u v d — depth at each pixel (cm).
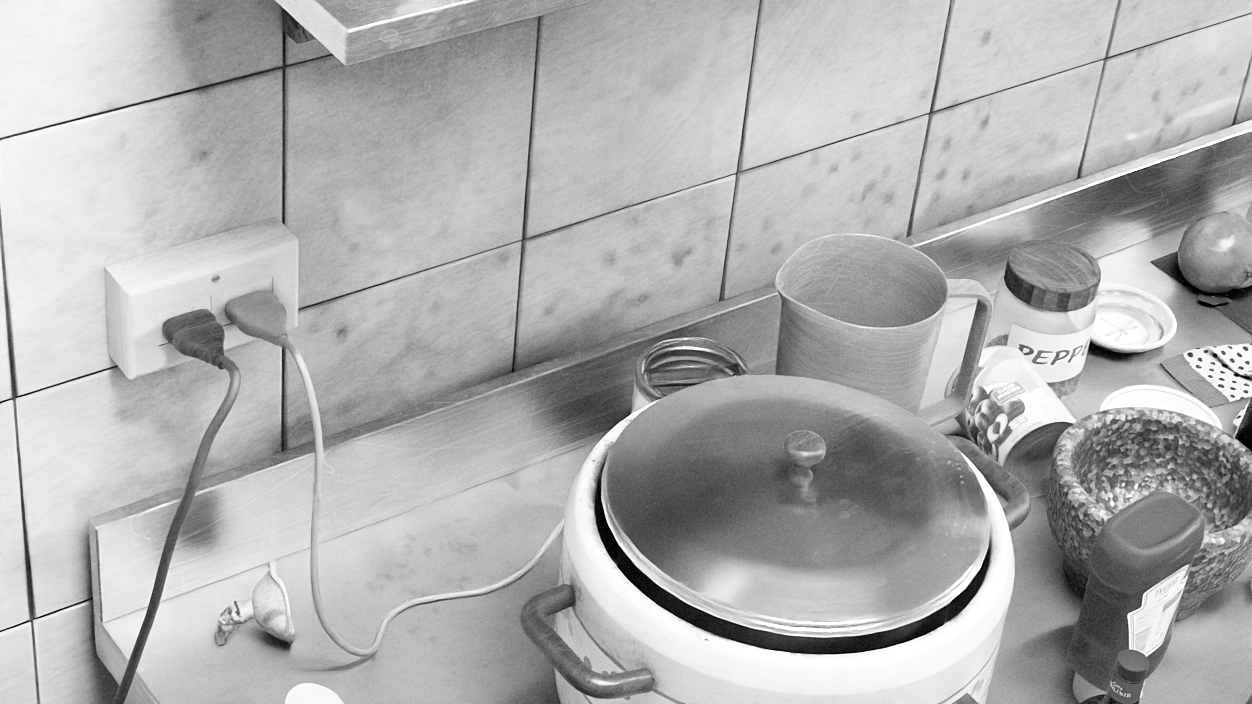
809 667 148.7
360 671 170.7
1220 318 215.0
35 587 170.3
